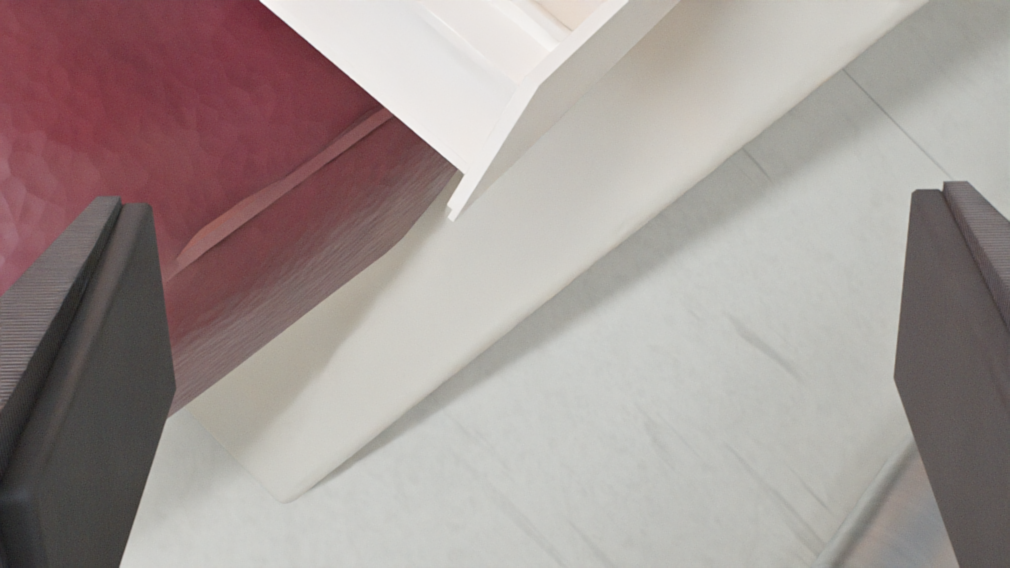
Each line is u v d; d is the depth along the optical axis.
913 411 0.112
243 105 0.277
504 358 0.562
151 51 0.274
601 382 0.576
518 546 0.537
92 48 0.268
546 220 0.354
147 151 0.268
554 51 0.188
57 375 0.095
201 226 0.273
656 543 0.561
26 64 0.262
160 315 0.115
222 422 0.481
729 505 0.580
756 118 0.307
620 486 0.563
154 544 0.484
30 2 0.265
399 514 0.523
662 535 0.563
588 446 0.563
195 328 0.281
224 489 0.500
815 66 0.292
